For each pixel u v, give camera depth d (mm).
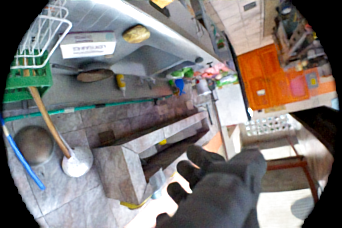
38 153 573
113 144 795
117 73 1042
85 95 877
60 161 707
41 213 567
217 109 3182
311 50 1738
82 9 387
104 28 513
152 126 1372
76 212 708
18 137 522
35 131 636
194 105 2307
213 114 3055
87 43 494
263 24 2710
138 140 794
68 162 705
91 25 473
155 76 1432
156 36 682
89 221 750
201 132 1822
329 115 2294
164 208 1295
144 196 749
